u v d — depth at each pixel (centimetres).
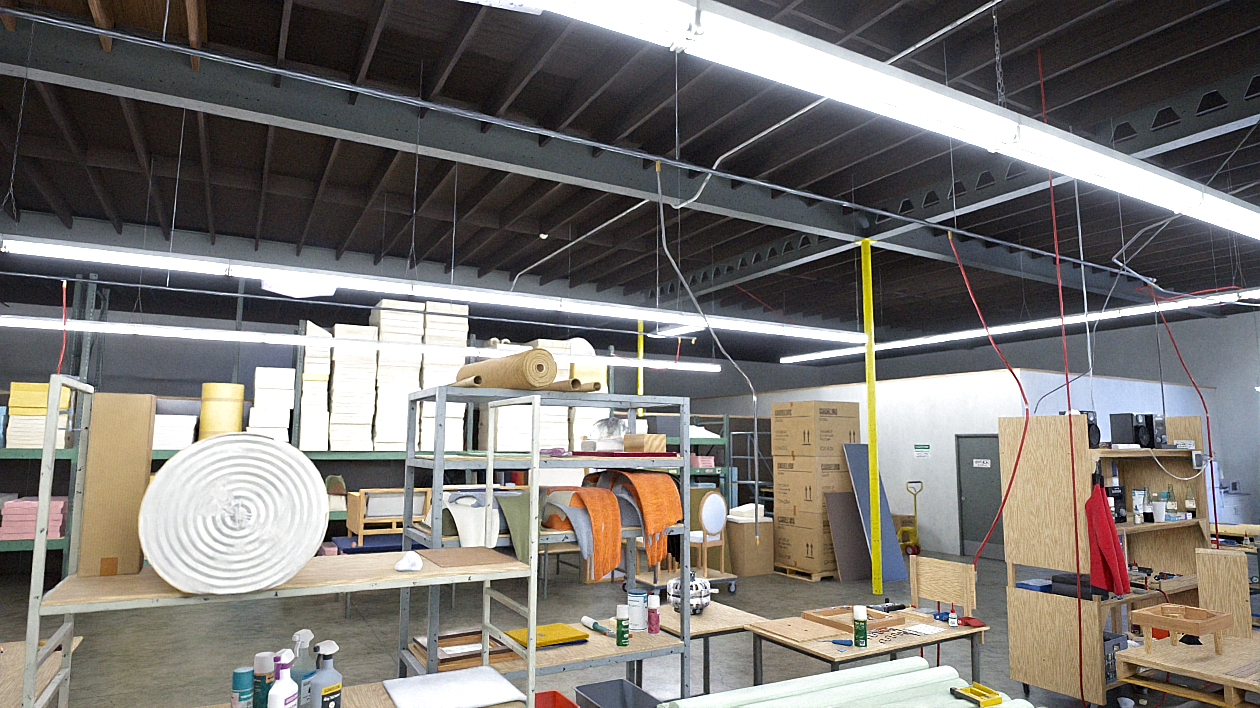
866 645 361.2
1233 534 739.1
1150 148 627.5
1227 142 697.4
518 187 902.2
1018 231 1016.5
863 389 1388.5
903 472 1292.1
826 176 856.6
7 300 1398.5
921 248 985.9
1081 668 469.1
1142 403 1295.0
